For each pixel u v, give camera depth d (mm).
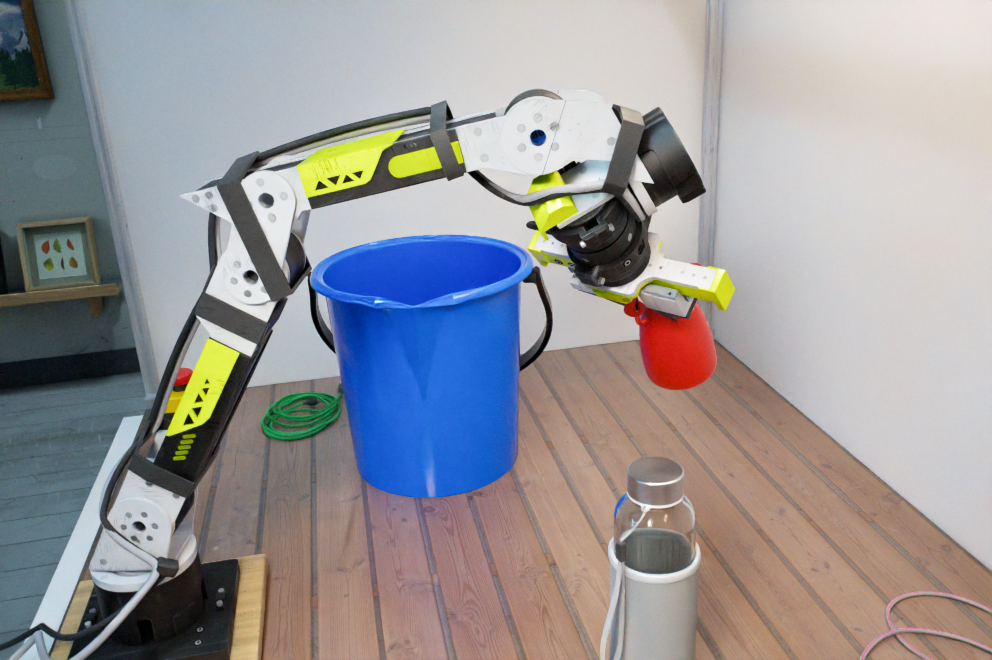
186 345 784
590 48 1337
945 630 821
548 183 668
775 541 963
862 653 794
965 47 849
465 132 642
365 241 1372
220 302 698
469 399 1039
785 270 1241
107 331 3645
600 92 1363
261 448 1221
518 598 894
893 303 1006
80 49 1191
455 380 1021
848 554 935
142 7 1201
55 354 3634
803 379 1227
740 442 1171
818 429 1194
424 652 828
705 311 1513
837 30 1052
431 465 1061
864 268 1054
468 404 1041
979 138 844
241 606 875
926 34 900
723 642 821
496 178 1378
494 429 1079
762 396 1296
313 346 1415
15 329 3567
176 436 741
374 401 1044
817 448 1146
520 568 940
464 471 1074
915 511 1003
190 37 1226
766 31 1217
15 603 2303
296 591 922
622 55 1350
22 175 3348
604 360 1448
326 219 1349
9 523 2667
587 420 1252
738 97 1321
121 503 766
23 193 3371
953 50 865
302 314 1393
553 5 1305
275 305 704
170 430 738
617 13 1327
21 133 3298
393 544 993
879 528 976
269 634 862
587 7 1315
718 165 1416
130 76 1228
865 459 1098
